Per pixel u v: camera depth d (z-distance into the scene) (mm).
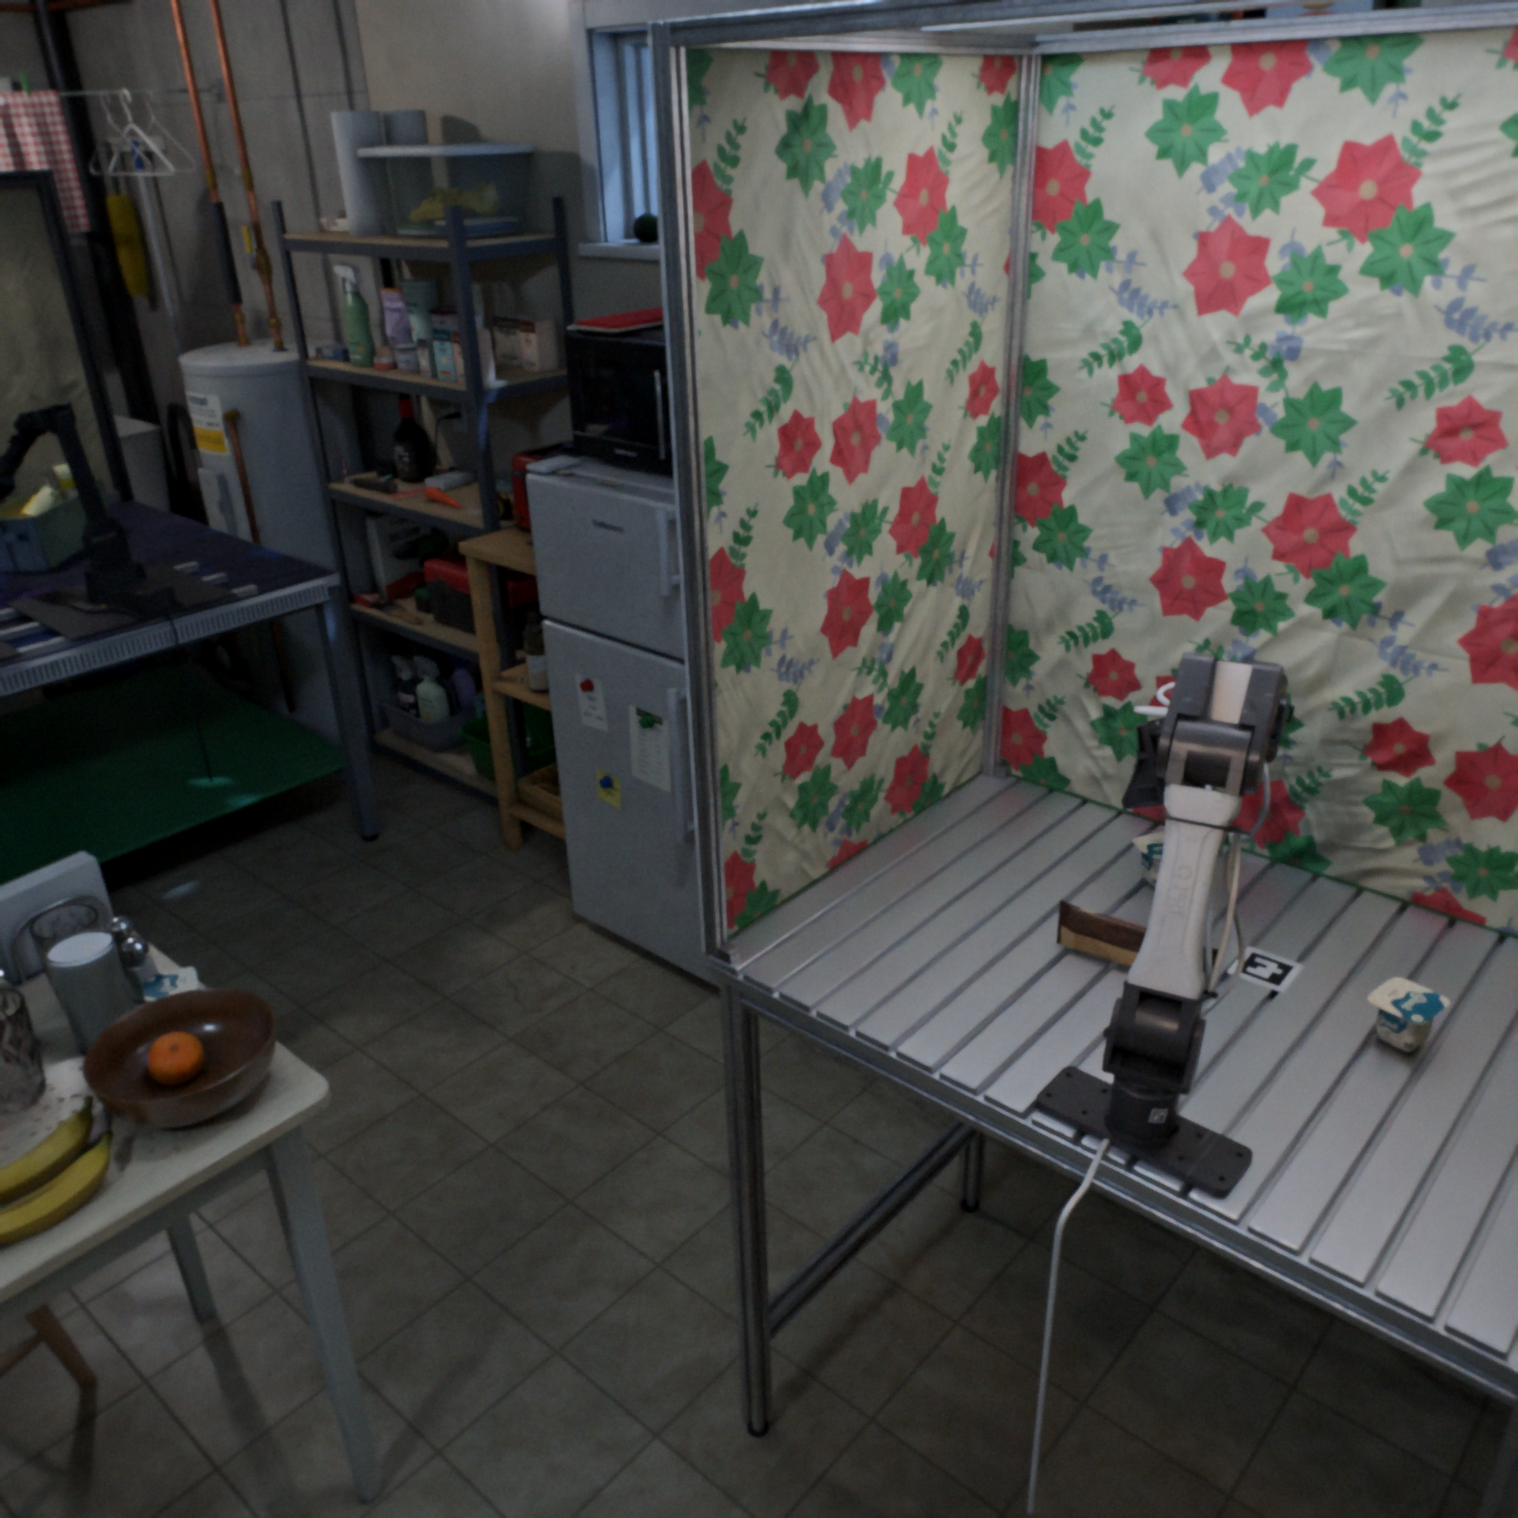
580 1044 2765
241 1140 1463
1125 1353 2040
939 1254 2228
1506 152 1270
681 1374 2029
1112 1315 2105
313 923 3219
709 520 1350
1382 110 1326
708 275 1253
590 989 2940
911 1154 2444
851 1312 2125
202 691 3974
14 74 4355
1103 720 1807
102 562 2964
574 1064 2707
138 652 2910
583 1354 2068
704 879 1505
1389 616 1501
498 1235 2295
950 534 1710
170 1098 1416
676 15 2718
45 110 3606
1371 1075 1328
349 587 3862
